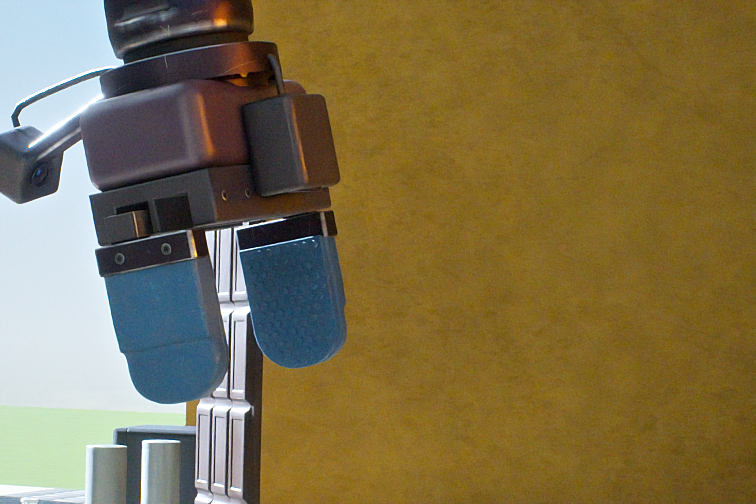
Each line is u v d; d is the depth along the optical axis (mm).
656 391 979
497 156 1013
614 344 987
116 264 680
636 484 980
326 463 1035
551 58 1006
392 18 1036
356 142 1039
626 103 992
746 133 971
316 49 1050
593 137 997
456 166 1020
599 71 997
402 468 1021
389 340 1027
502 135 1013
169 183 682
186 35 702
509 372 1005
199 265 670
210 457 836
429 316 1021
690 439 972
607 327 989
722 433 967
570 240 998
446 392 1016
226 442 815
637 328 984
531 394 1000
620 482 983
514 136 1011
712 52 978
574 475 991
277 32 1058
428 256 1023
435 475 1015
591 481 988
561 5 1006
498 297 1009
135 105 685
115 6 716
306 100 705
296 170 695
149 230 687
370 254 1033
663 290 981
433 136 1025
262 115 699
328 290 761
